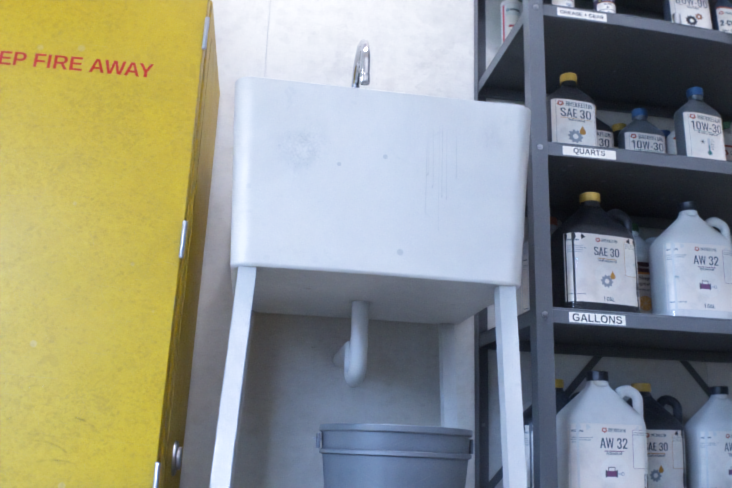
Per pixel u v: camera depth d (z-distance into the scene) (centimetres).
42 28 142.8
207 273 181.0
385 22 207.6
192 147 141.0
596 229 160.6
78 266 131.6
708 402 178.8
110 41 144.1
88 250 132.7
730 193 181.9
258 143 128.9
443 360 168.2
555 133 168.2
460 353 185.1
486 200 132.9
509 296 131.2
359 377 146.9
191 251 149.3
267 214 126.4
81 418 124.9
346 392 178.3
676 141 175.9
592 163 167.5
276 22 202.4
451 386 166.8
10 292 128.6
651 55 185.7
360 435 123.5
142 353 129.3
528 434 166.5
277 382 176.5
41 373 125.9
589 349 188.9
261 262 124.5
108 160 137.7
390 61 204.5
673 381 191.7
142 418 126.4
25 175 134.6
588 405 150.7
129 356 128.8
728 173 162.6
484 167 134.2
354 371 146.5
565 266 158.4
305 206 127.7
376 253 127.8
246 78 131.5
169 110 142.1
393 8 209.2
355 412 177.3
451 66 207.0
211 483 115.5
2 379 124.6
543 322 146.2
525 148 137.0
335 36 204.0
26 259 130.6
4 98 137.8
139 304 131.5
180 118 142.0
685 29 171.5
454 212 131.6
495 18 213.4
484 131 135.8
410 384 181.1
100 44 143.6
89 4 145.6
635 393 156.7
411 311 158.6
